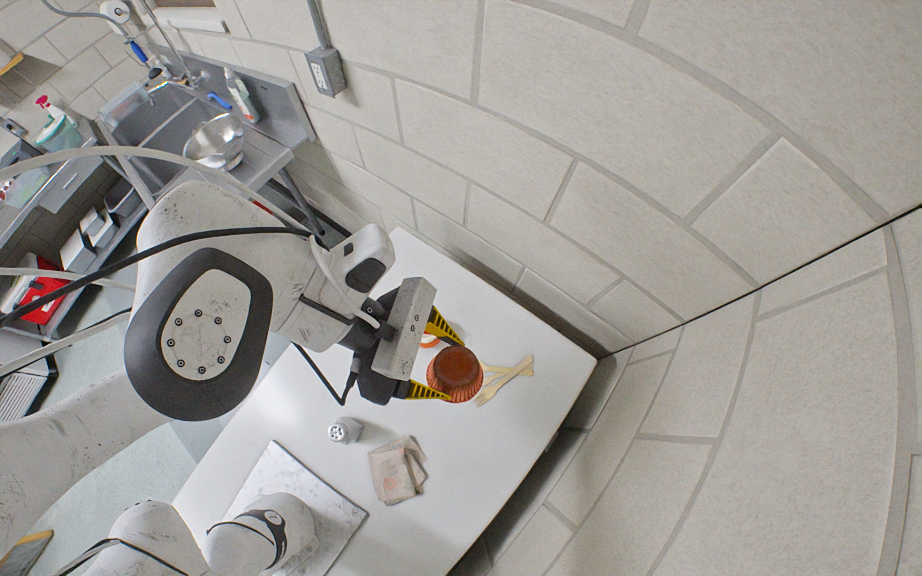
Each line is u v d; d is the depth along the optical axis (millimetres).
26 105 906
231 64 820
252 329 170
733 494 216
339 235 1807
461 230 888
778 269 312
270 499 535
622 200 445
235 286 168
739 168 269
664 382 499
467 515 573
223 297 160
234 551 334
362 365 282
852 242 204
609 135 369
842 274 207
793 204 241
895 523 80
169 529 258
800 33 132
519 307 733
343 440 547
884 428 112
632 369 671
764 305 329
